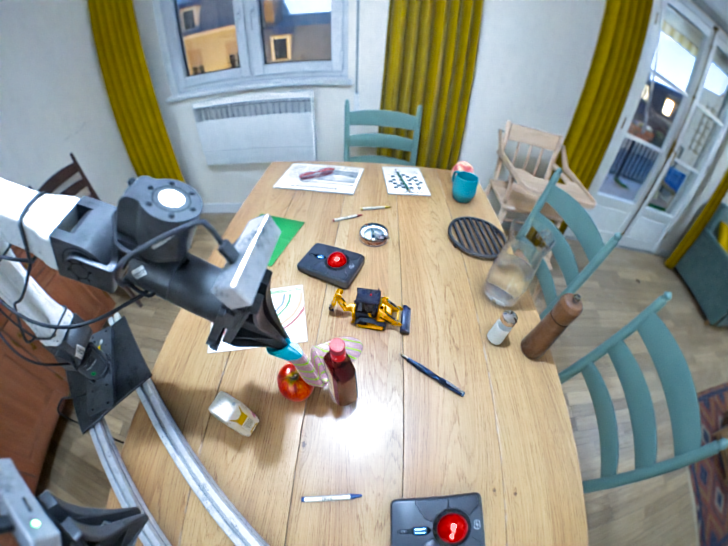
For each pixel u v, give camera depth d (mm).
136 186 182
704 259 1404
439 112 1320
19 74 538
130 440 371
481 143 1571
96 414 355
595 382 593
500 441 403
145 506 298
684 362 337
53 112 865
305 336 540
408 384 479
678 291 1639
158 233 191
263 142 1591
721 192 1089
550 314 438
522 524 306
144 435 383
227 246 202
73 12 660
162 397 436
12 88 534
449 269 672
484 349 526
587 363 629
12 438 498
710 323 1308
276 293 611
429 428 425
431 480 368
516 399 452
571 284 695
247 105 1407
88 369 367
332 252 667
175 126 1562
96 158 1304
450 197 903
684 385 323
